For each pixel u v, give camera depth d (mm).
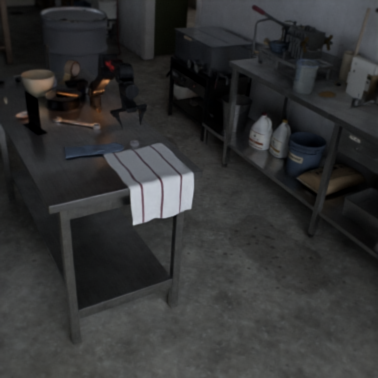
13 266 2700
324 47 3508
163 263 2820
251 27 4189
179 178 2003
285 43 3310
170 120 4609
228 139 3743
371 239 2800
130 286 2325
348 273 2858
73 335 2233
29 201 2883
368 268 2911
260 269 2835
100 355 2226
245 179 3738
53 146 2154
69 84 2810
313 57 3170
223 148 3816
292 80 3149
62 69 4453
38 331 2318
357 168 3496
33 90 2578
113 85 5325
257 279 2758
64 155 2089
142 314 2465
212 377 2167
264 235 3128
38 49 6308
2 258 2751
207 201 3429
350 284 2775
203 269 2799
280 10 3822
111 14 6508
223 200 3456
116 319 2423
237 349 2315
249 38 4249
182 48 4228
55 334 2311
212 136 4368
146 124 2430
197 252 2930
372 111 2770
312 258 2958
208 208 3353
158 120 4589
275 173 3403
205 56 3931
